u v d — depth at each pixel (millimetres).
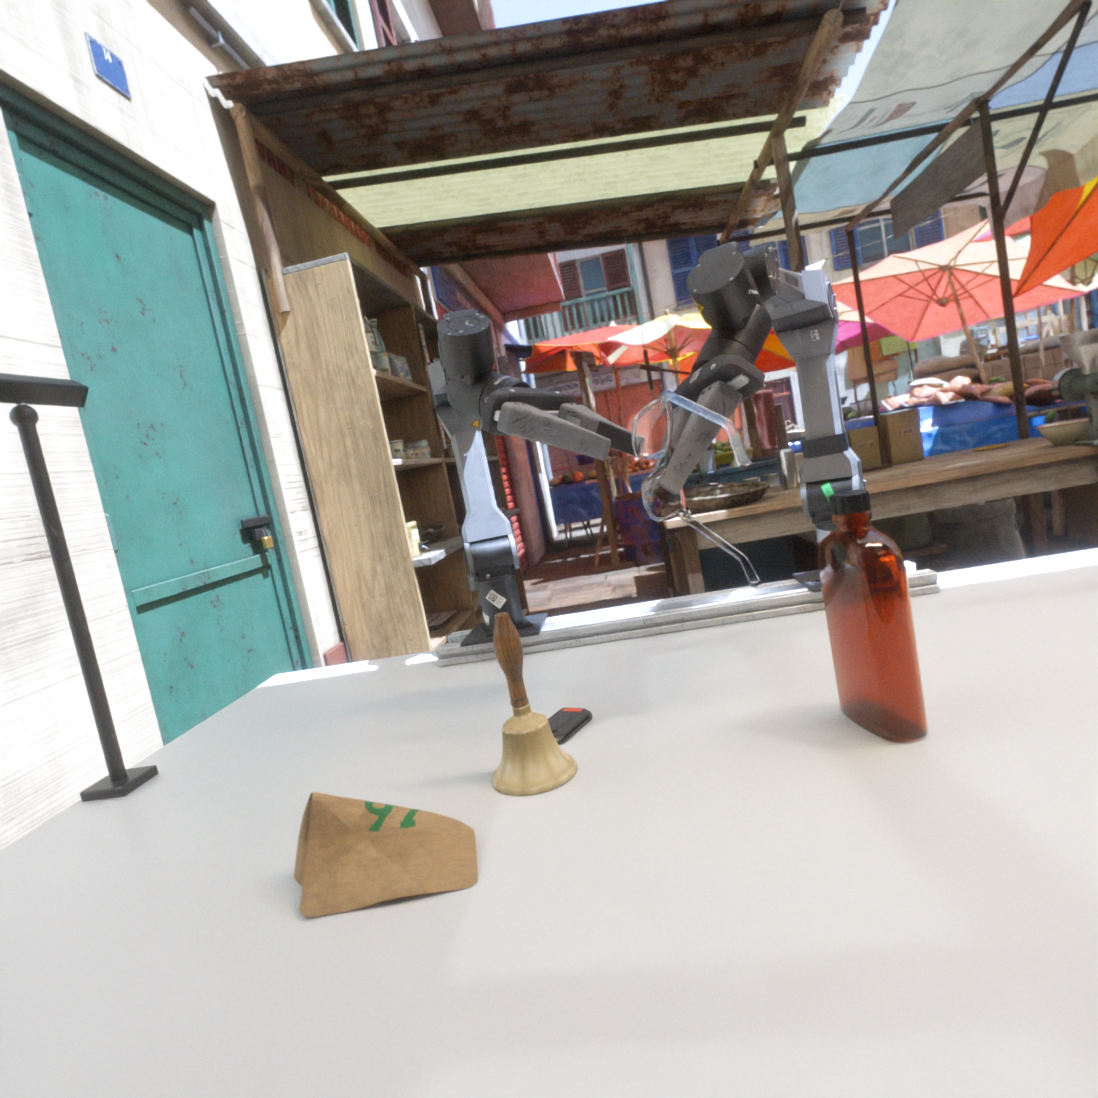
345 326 2341
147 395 1788
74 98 1630
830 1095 292
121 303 1753
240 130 2297
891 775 532
